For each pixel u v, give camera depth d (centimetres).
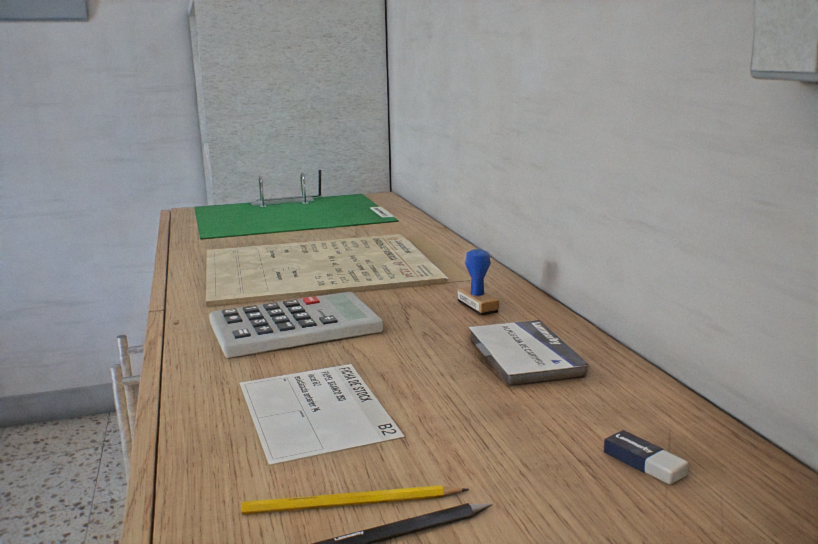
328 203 142.3
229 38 139.0
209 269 99.5
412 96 135.3
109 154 213.7
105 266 221.8
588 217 78.8
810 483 50.3
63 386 228.0
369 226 124.7
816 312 50.6
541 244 90.3
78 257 218.9
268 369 69.9
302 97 145.8
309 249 108.4
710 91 58.6
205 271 101.3
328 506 48.7
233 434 58.3
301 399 63.6
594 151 76.3
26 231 213.0
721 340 60.3
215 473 52.9
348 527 46.7
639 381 65.9
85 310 223.7
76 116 208.5
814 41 42.4
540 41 85.2
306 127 147.6
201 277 98.6
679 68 61.9
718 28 57.0
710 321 61.4
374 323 77.5
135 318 228.6
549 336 73.0
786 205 52.2
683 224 63.5
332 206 139.5
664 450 54.7
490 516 47.5
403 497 49.0
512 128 95.0
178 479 52.3
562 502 48.8
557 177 84.6
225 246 113.9
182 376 68.8
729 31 55.9
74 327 224.1
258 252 107.4
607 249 75.8
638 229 70.1
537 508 48.2
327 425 59.1
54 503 187.6
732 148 56.8
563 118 81.9
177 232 123.3
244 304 87.9
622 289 73.8
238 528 46.8
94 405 232.3
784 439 54.7
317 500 48.5
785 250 52.7
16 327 219.3
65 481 197.1
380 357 72.1
